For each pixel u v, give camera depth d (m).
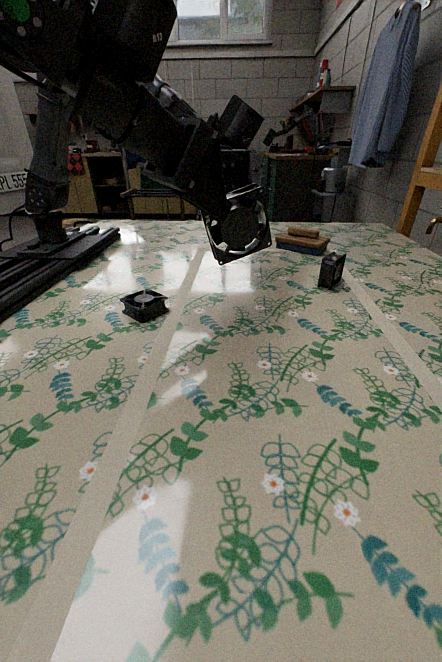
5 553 0.205
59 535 0.214
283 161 2.859
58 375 0.364
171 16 0.275
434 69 1.541
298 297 0.548
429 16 1.595
